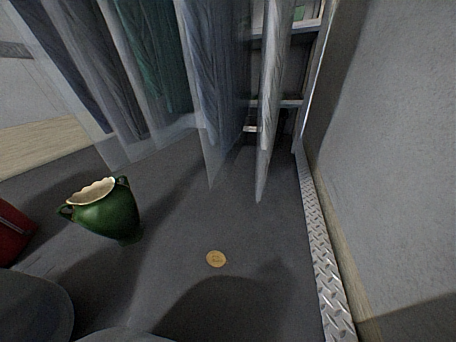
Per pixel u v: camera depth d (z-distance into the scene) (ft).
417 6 0.909
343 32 2.029
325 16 1.944
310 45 2.977
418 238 0.727
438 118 0.710
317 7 2.662
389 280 0.852
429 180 0.713
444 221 0.633
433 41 0.783
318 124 2.609
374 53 1.276
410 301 0.726
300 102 2.610
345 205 1.411
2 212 1.555
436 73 0.746
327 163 1.978
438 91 0.726
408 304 0.733
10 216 1.611
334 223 1.588
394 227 0.865
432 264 0.656
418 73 0.844
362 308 1.036
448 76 0.691
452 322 0.567
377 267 0.948
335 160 1.752
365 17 1.504
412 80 0.876
